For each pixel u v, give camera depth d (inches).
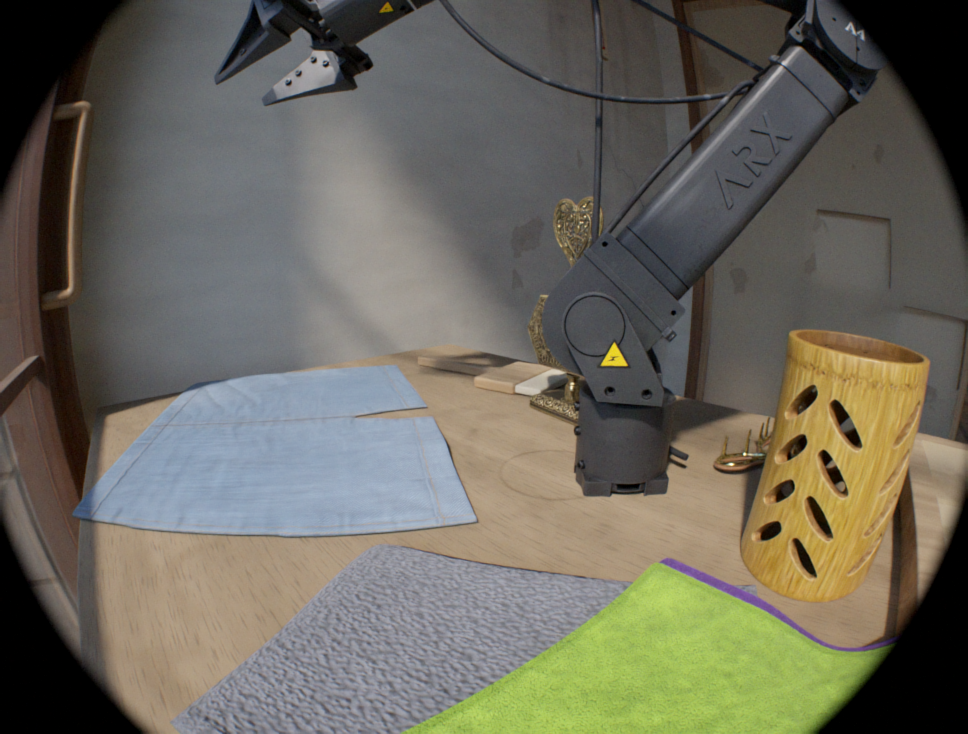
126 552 6.66
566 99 36.07
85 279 15.24
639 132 45.23
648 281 8.99
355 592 6.50
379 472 11.37
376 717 4.07
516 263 34.95
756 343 47.25
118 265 16.46
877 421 4.77
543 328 9.94
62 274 12.42
